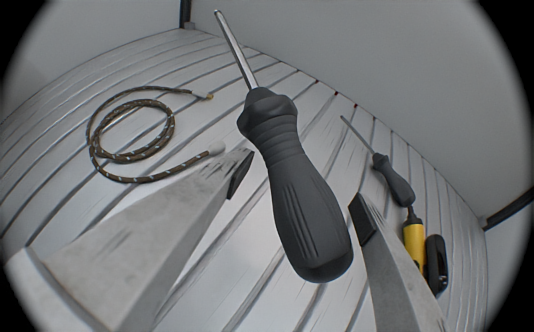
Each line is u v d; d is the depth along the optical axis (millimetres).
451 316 156
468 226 301
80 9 194
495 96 173
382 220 74
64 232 128
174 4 422
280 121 88
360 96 412
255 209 209
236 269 168
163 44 409
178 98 285
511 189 214
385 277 50
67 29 200
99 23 270
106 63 316
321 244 75
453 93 253
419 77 291
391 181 268
